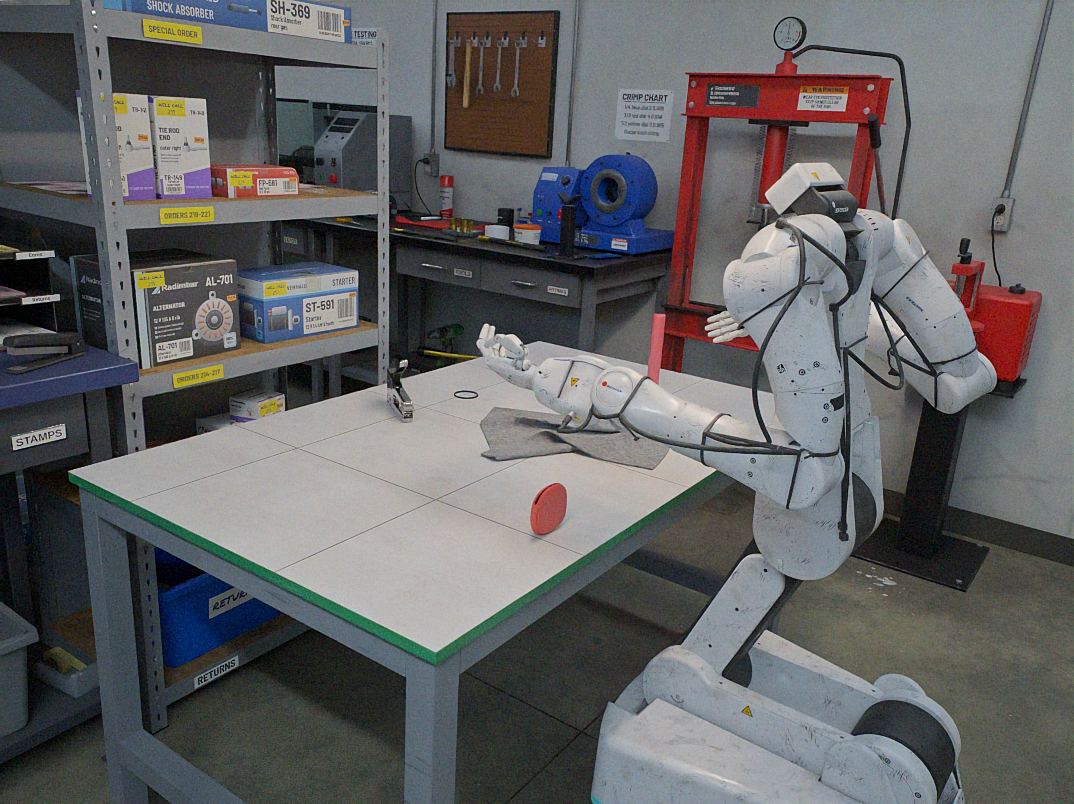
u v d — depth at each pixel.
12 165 1.956
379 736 2.065
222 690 2.196
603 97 3.771
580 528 1.436
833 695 1.625
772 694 1.702
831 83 2.916
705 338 3.358
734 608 1.558
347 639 1.201
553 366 1.437
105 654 1.636
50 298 1.743
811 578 1.421
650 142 3.690
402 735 2.072
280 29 1.959
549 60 3.857
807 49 3.012
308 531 1.374
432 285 4.578
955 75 2.998
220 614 2.170
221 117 2.331
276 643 2.285
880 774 1.392
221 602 2.161
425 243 3.574
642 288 3.637
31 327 1.830
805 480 1.188
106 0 1.647
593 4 3.706
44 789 1.868
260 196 2.008
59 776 1.903
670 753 1.501
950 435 2.938
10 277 1.884
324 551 1.315
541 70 3.891
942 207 3.105
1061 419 3.038
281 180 2.047
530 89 3.945
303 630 2.354
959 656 2.531
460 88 4.167
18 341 1.568
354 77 4.575
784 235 1.199
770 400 2.185
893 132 3.144
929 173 3.106
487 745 2.055
